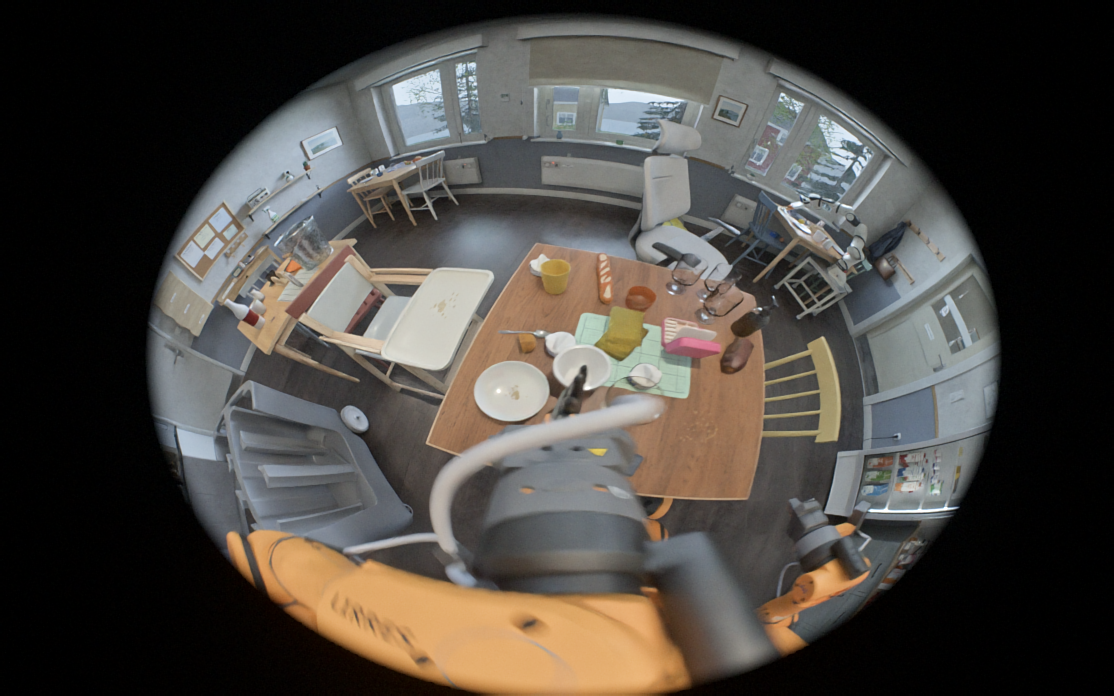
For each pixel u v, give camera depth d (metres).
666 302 0.670
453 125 1.260
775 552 0.799
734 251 1.981
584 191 2.083
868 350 1.422
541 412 0.519
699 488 0.452
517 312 0.626
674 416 0.528
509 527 0.076
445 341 0.591
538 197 2.193
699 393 0.555
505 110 1.058
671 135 0.514
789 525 0.242
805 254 1.806
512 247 1.761
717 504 1.023
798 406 1.299
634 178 1.717
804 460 1.120
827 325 1.682
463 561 0.060
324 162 0.887
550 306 0.639
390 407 1.175
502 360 0.566
